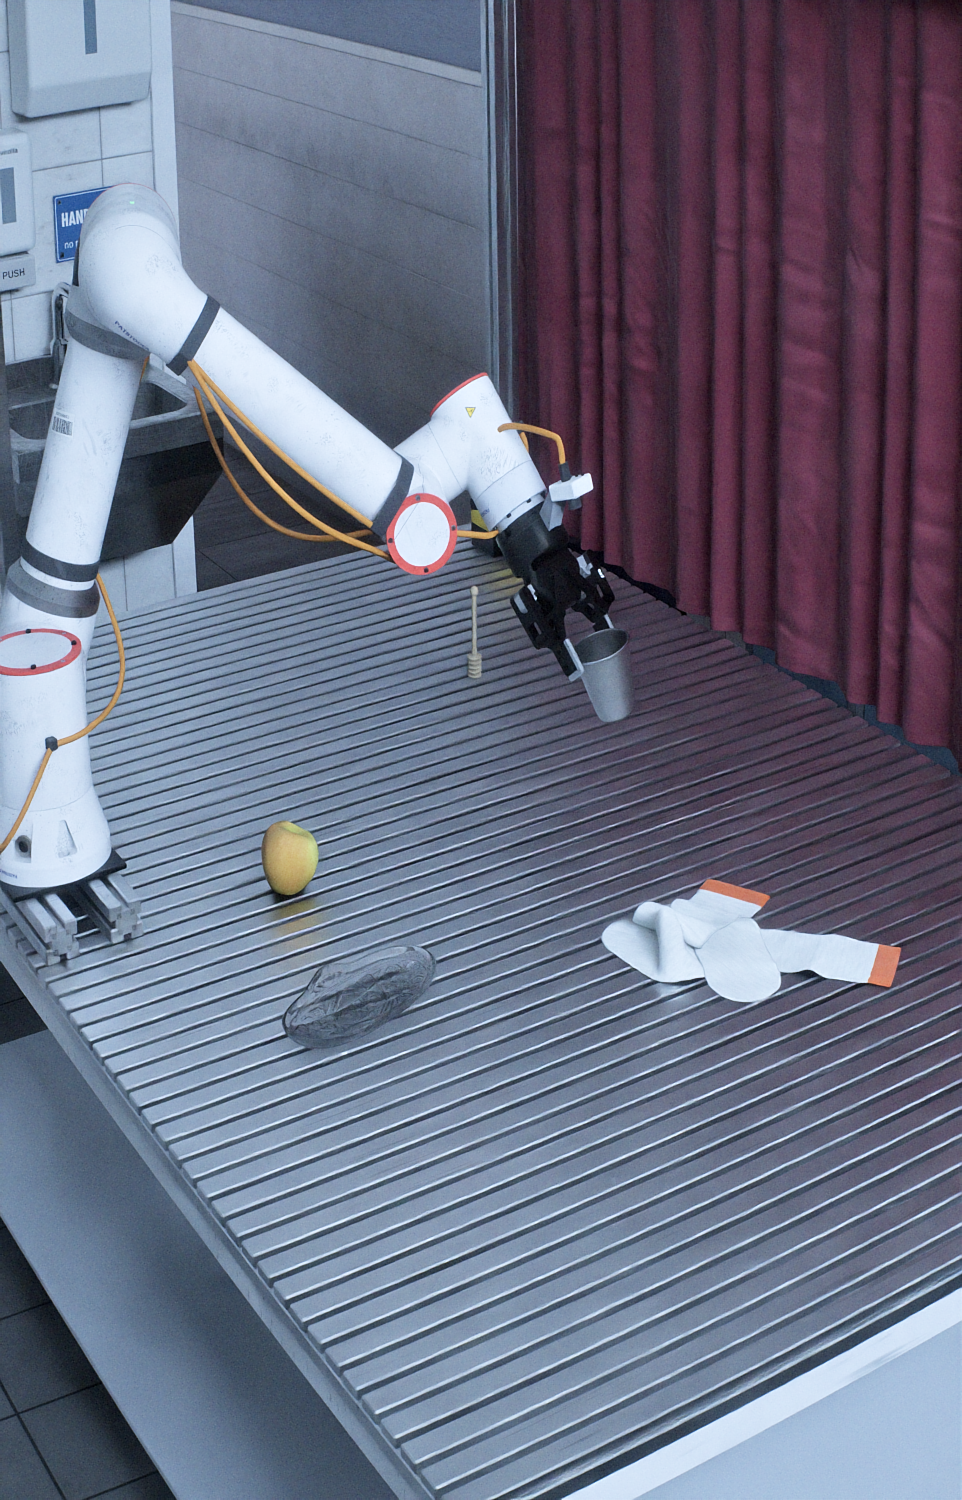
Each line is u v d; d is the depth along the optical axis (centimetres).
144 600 428.7
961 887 245.8
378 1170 202.4
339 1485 248.6
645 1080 214.3
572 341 336.1
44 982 233.2
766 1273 187.5
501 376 343.9
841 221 274.5
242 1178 201.6
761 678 297.5
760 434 297.6
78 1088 321.7
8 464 355.0
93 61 378.6
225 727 287.6
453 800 268.2
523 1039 221.3
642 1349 179.3
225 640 313.1
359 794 269.8
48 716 235.8
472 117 507.2
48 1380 302.3
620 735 283.9
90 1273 283.4
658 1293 185.7
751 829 260.1
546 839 258.6
